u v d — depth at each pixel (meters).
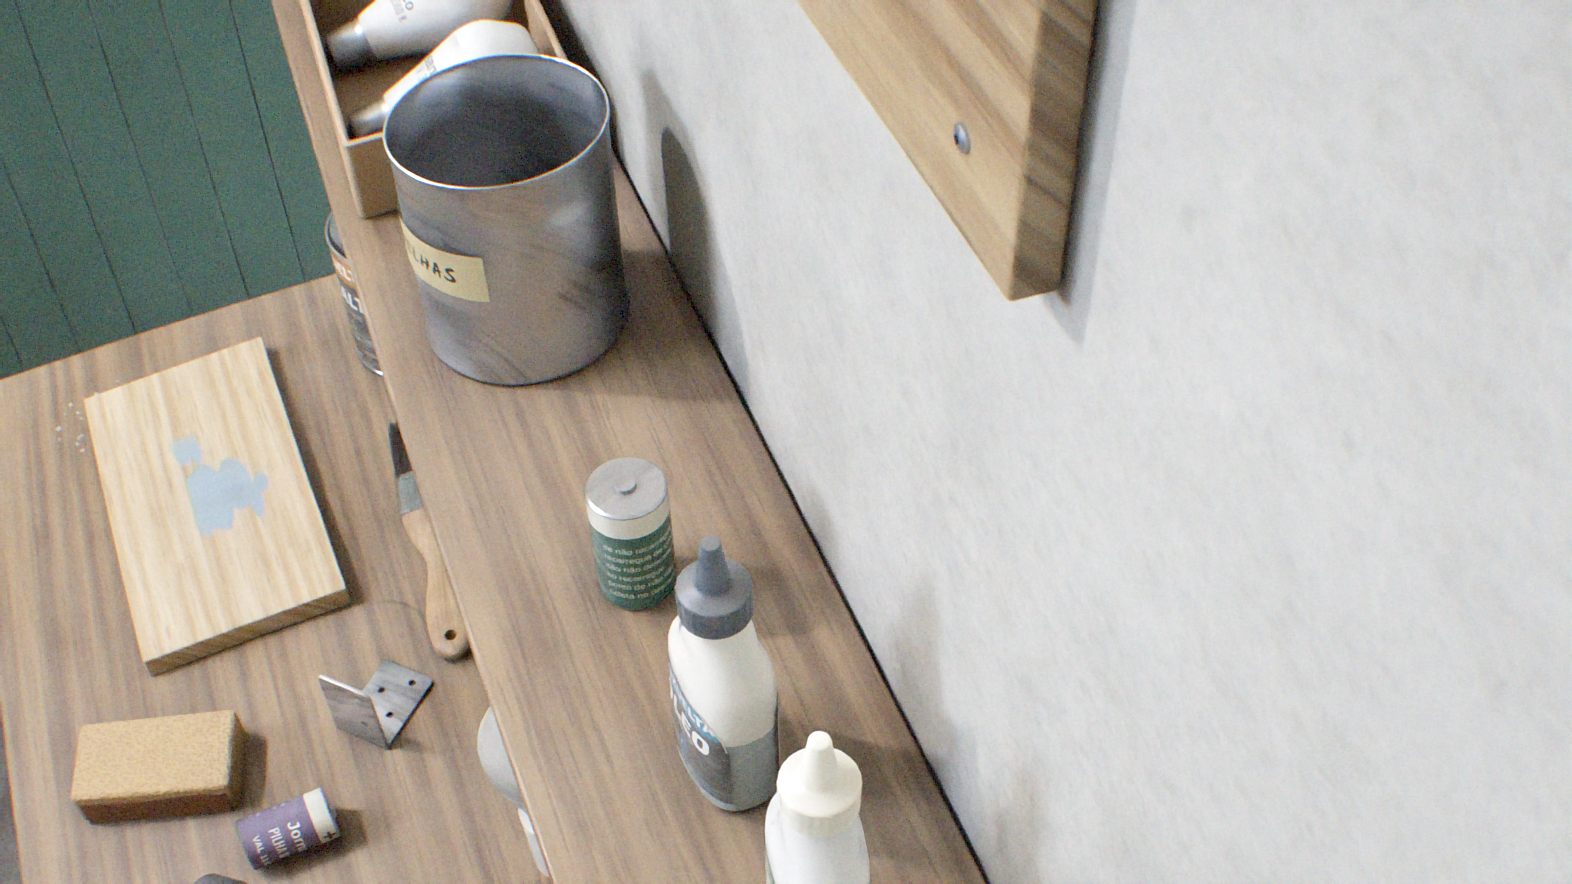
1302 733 0.370
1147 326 0.379
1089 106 0.369
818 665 0.696
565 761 0.669
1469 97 0.246
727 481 0.751
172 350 1.312
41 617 1.160
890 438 0.591
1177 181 0.344
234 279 2.444
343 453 1.246
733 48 0.620
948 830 0.653
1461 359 0.272
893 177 0.504
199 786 1.048
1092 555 0.453
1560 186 0.234
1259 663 0.379
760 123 0.618
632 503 0.666
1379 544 0.316
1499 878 0.310
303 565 1.163
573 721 0.680
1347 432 0.314
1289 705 0.372
